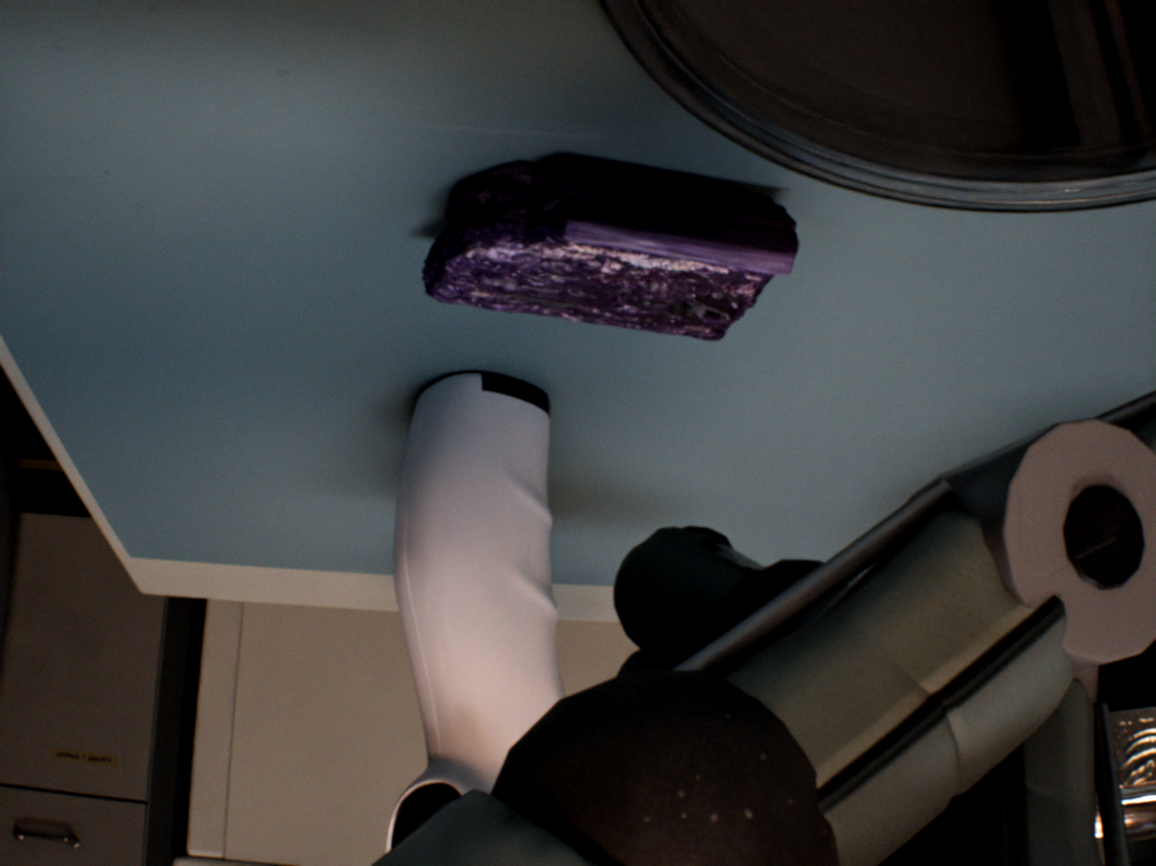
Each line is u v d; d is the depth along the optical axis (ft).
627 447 1.217
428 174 0.843
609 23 0.710
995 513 0.283
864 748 0.258
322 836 1.852
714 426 1.173
